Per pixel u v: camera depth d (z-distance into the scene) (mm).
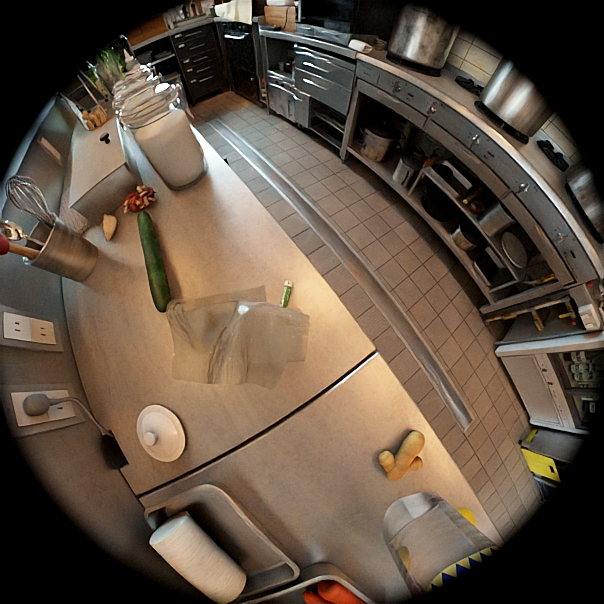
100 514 128
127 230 313
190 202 325
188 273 288
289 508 202
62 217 330
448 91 525
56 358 212
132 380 244
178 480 209
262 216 313
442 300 1108
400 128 1049
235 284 283
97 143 301
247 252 296
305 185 1322
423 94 583
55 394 176
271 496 207
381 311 1090
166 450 207
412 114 698
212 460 233
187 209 321
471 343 1038
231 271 288
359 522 193
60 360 218
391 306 1111
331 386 257
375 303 1102
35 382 157
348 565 169
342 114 1082
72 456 151
